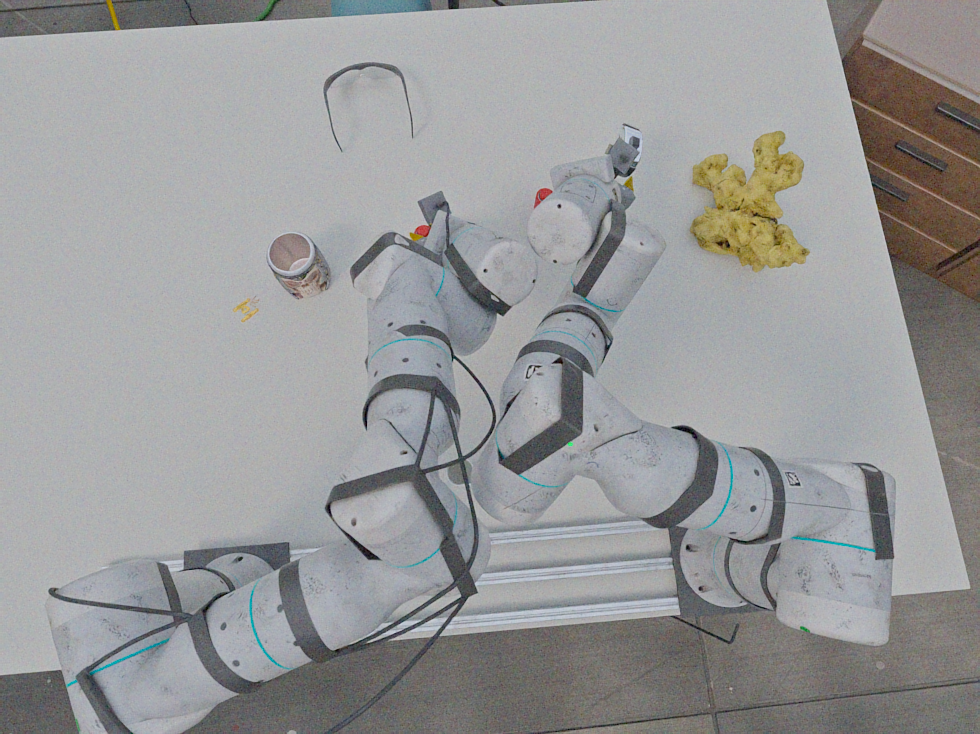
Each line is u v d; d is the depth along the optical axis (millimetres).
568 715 1837
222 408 1220
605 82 1397
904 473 1202
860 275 1295
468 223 1044
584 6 1443
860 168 1352
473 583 689
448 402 713
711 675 1865
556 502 1184
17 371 1234
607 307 975
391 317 795
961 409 2058
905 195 1858
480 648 1878
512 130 1367
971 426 2045
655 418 1223
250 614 671
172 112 1370
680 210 1326
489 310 973
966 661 1880
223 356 1244
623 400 1230
